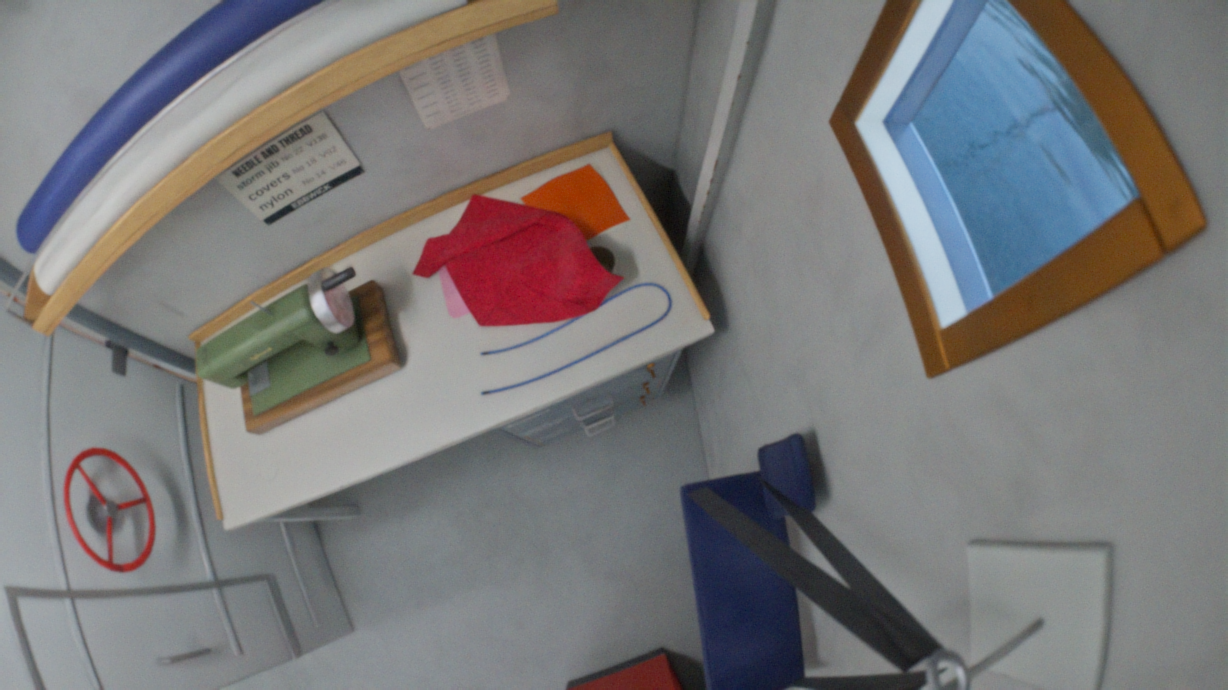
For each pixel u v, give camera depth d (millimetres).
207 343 775
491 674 1440
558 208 1183
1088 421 204
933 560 399
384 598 1528
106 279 663
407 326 1088
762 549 530
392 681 1405
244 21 371
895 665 255
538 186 1210
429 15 483
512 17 527
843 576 410
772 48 619
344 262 1151
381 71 507
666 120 1263
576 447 1735
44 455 422
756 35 619
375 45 467
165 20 361
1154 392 142
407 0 449
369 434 1002
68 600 326
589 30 868
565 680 1438
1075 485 212
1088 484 199
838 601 371
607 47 932
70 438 539
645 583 1567
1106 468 182
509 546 1614
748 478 821
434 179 1091
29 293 351
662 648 1463
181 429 1024
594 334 1077
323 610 1352
